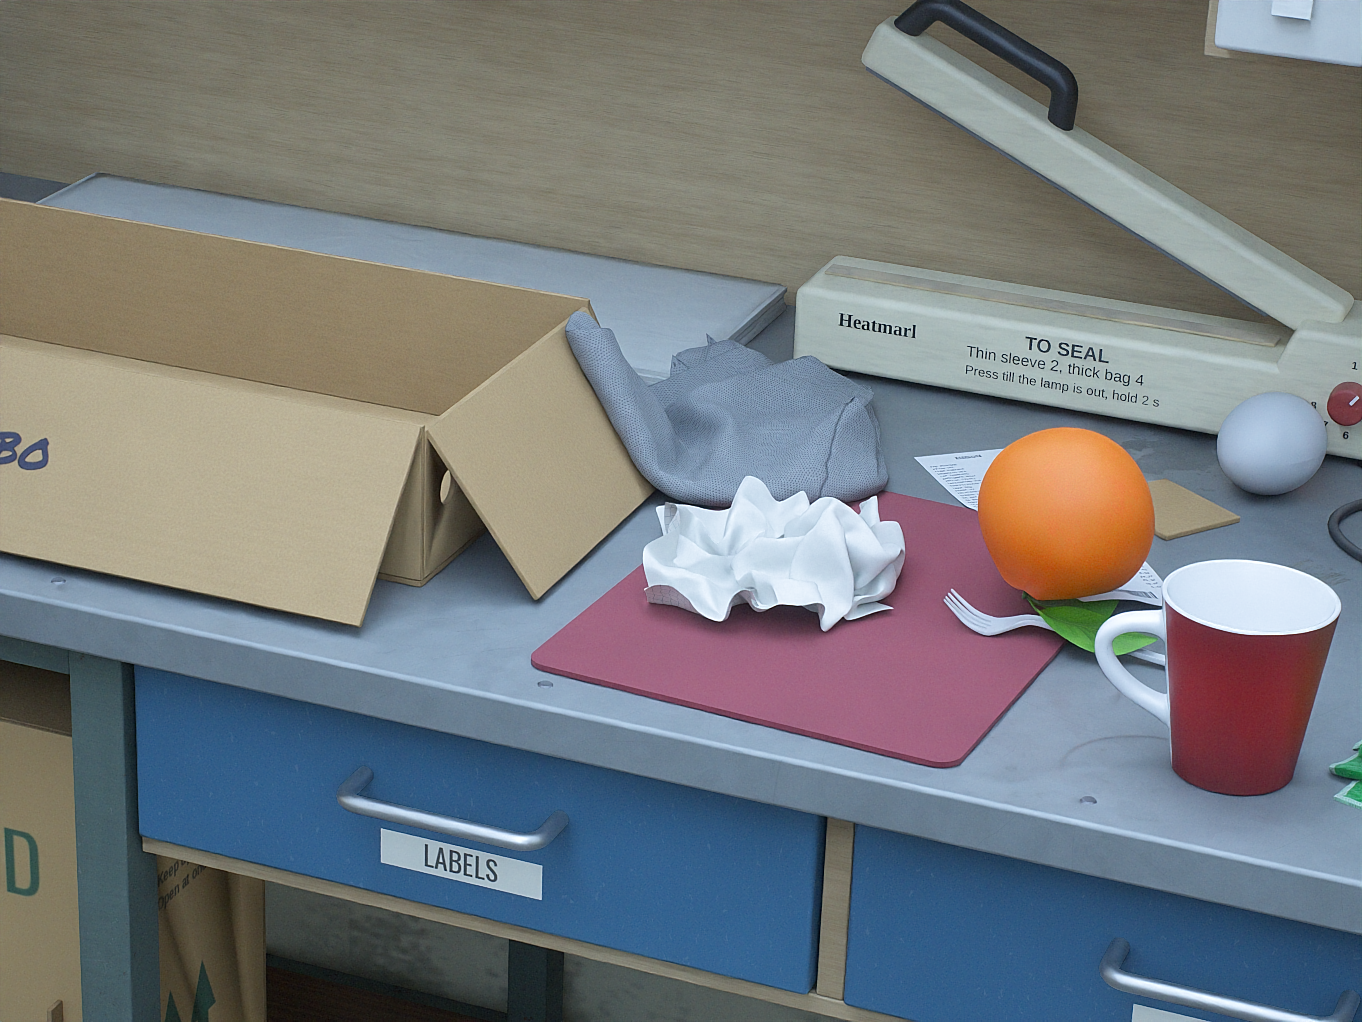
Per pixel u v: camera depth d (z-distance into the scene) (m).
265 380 2.187
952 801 1.707
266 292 2.162
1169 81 2.219
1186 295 2.268
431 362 2.134
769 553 1.897
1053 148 2.152
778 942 1.819
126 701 1.929
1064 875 1.738
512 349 2.108
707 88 2.345
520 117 2.409
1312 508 2.070
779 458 2.046
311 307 2.153
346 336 2.151
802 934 1.812
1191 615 1.679
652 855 1.830
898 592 1.922
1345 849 1.668
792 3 2.299
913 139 2.301
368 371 2.154
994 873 1.753
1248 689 1.681
